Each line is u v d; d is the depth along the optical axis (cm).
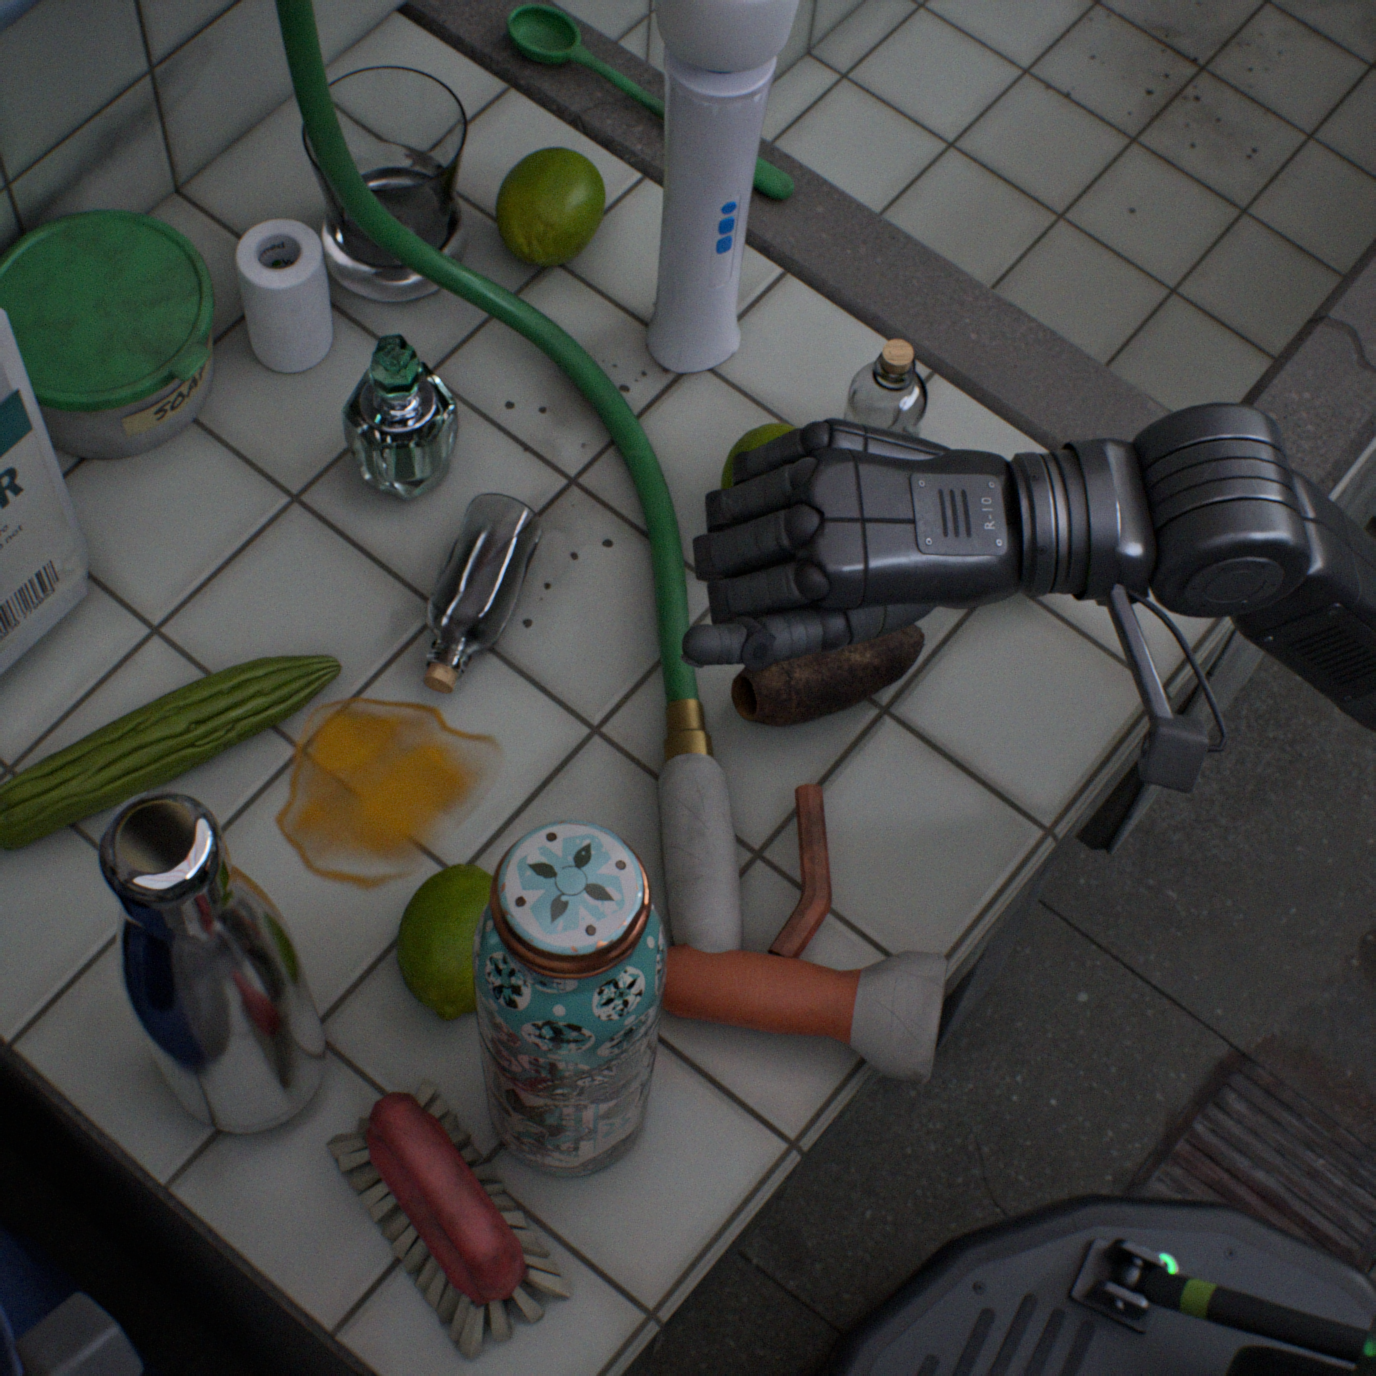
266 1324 120.2
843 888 106.5
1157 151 167.1
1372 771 200.1
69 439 112.9
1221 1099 185.4
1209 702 91.7
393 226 111.3
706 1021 103.1
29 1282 104.5
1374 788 199.3
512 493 115.1
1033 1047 186.6
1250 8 174.6
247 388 117.1
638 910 77.1
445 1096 100.8
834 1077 102.3
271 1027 88.1
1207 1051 187.3
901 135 166.1
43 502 100.6
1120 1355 150.6
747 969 100.5
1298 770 199.7
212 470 114.7
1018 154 166.0
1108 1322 151.6
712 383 118.9
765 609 89.8
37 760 106.9
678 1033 102.8
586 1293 97.1
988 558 90.2
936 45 170.5
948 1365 149.7
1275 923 192.9
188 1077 90.8
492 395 117.8
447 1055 101.6
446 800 107.2
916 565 89.1
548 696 110.1
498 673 110.5
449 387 117.8
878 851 107.4
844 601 88.5
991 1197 180.6
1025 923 191.6
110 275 112.2
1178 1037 187.7
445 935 98.4
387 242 111.6
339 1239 97.5
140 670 109.4
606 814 107.5
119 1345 60.8
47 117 109.2
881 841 107.7
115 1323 60.8
